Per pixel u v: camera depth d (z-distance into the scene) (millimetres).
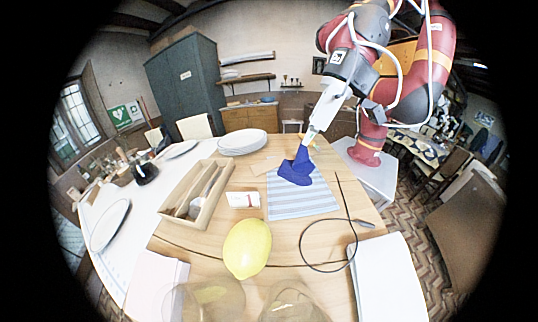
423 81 91
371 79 117
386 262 95
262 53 1076
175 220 164
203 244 159
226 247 109
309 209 218
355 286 89
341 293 94
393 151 1908
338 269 112
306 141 246
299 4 596
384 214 822
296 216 207
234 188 278
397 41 122
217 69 1209
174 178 312
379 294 66
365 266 101
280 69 1323
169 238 154
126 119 707
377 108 146
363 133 409
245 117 1506
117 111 540
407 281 61
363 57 96
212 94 1237
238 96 1606
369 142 393
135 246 112
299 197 245
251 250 107
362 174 380
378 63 244
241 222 139
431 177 588
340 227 182
